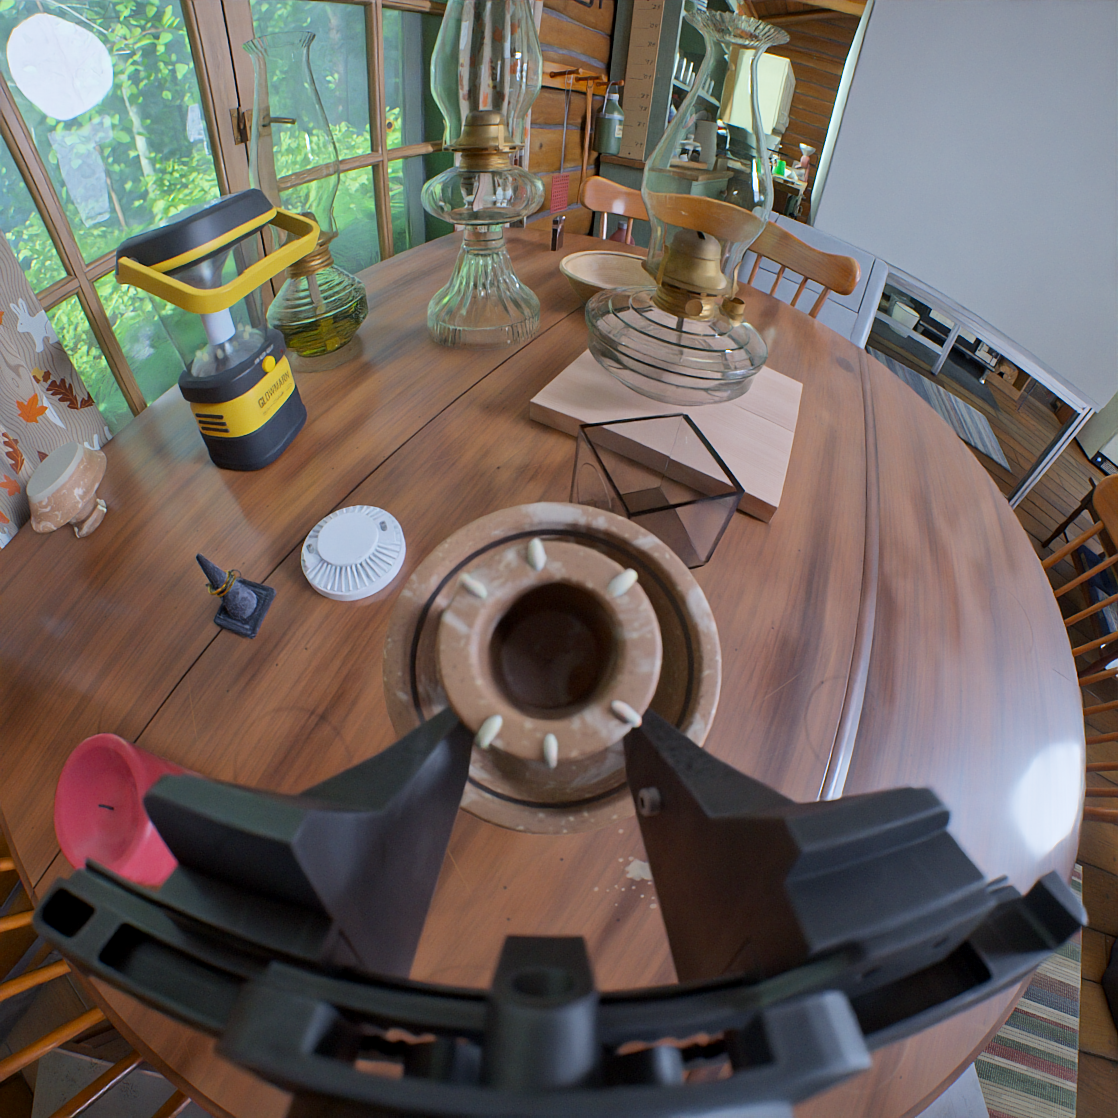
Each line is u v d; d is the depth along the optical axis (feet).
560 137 3.218
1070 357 2.545
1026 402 8.727
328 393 1.403
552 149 3.230
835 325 2.770
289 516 1.084
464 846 0.682
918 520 1.230
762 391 1.440
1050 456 3.358
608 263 1.935
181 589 0.927
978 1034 0.346
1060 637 0.960
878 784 0.740
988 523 1.273
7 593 0.820
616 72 2.998
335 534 0.978
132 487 1.123
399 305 1.819
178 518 1.058
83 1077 0.320
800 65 6.631
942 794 0.703
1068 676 0.864
